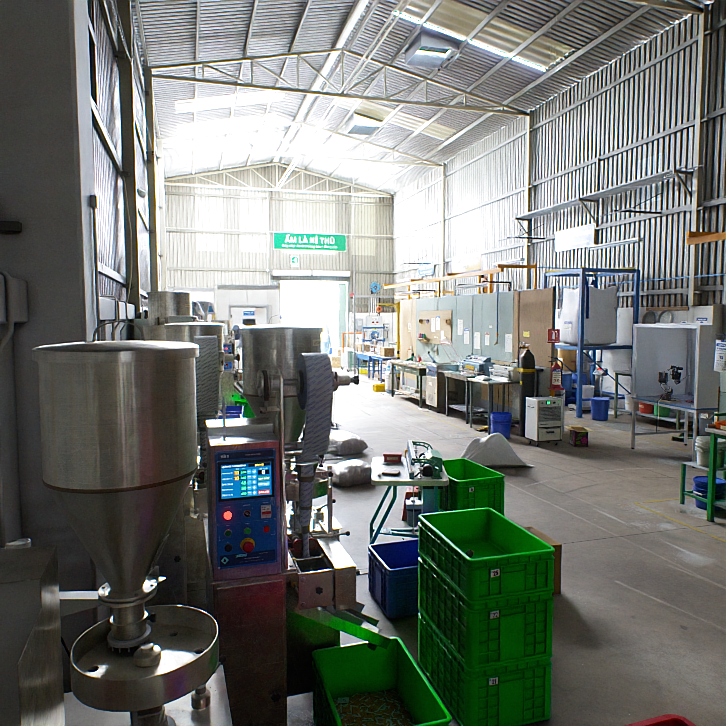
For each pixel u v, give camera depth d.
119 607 1.376
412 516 4.419
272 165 22.134
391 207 23.542
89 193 2.675
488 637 2.536
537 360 8.933
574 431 8.208
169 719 1.424
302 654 2.676
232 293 16.420
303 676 2.685
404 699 2.674
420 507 4.404
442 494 4.555
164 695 1.241
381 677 2.758
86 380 1.231
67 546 2.530
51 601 1.082
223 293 16.353
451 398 11.137
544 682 2.633
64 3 2.379
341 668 2.699
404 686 2.671
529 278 14.226
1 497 2.161
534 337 8.996
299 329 2.570
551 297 8.549
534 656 2.598
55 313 2.452
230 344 10.548
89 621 2.577
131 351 1.240
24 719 0.867
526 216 13.771
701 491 5.529
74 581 2.548
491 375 9.603
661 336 8.082
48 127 2.395
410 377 14.104
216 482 2.114
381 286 23.132
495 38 11.424
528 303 9.131
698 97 9.335
